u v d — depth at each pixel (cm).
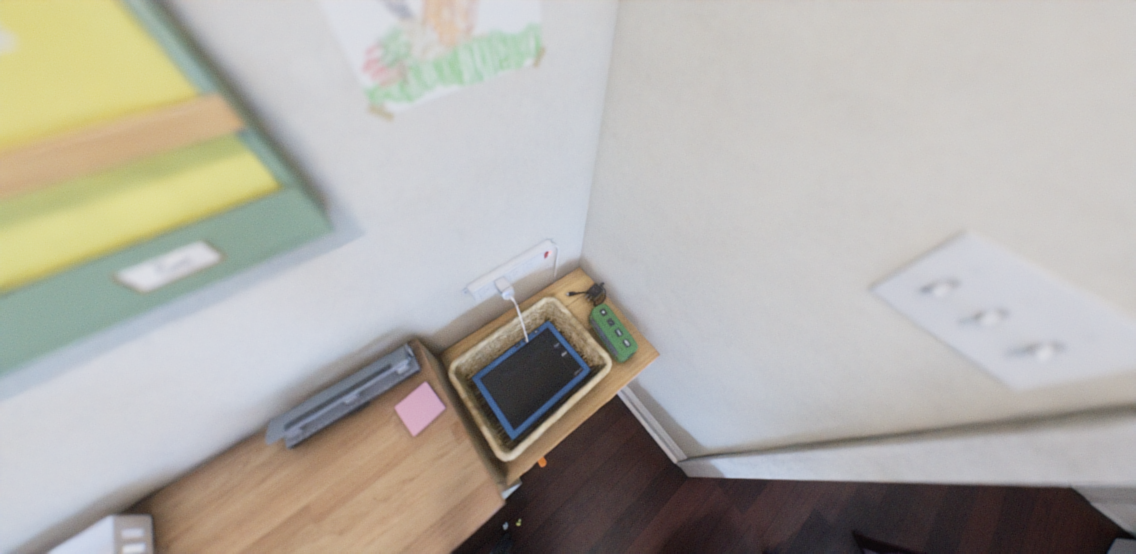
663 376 100.7
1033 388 32.5
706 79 44.0
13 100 21.0
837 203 38.7
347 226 45.8
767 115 40.1
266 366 53.8
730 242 54.4
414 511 55.4
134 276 29.0
